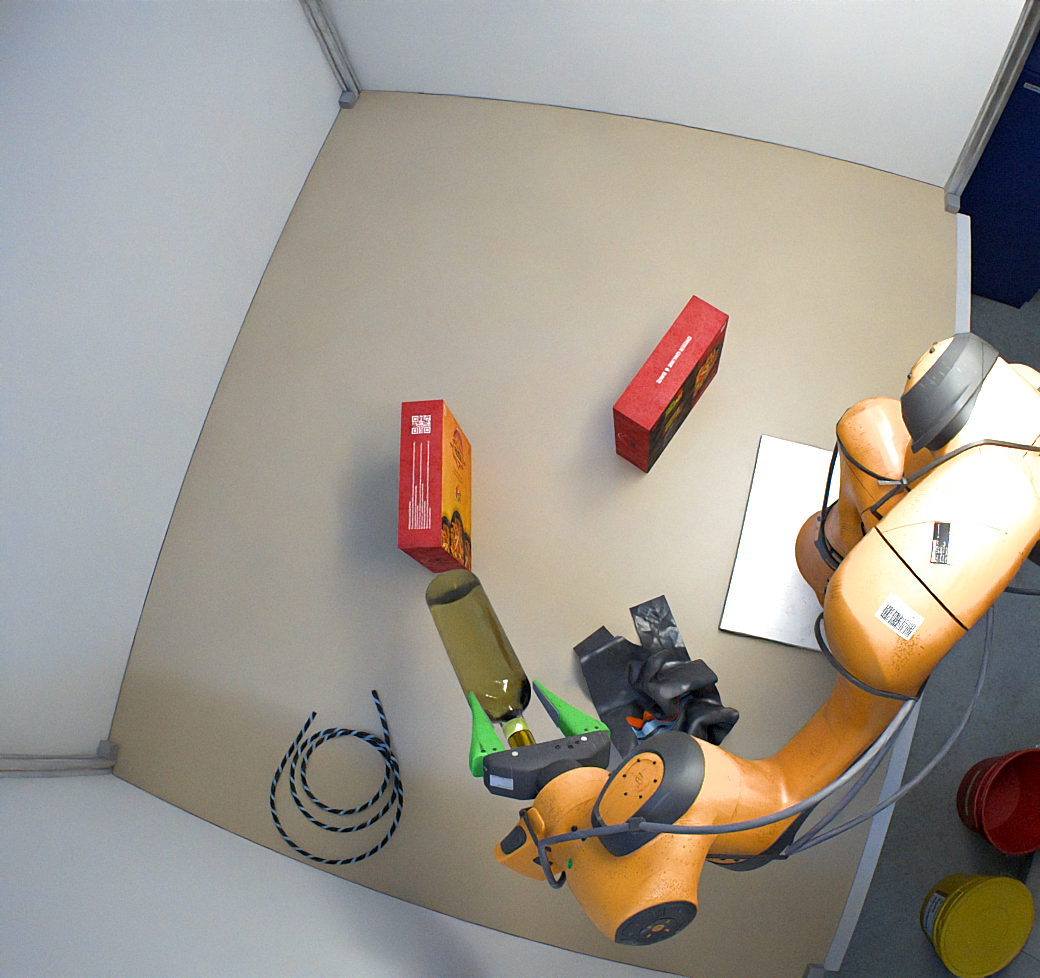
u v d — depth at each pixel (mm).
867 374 1298
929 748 1889
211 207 1314
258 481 1419
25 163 872
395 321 1463
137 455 1291
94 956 620
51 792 1059
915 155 1320
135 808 1171
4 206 862
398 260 1499
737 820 595
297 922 939
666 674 1181
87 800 1102
